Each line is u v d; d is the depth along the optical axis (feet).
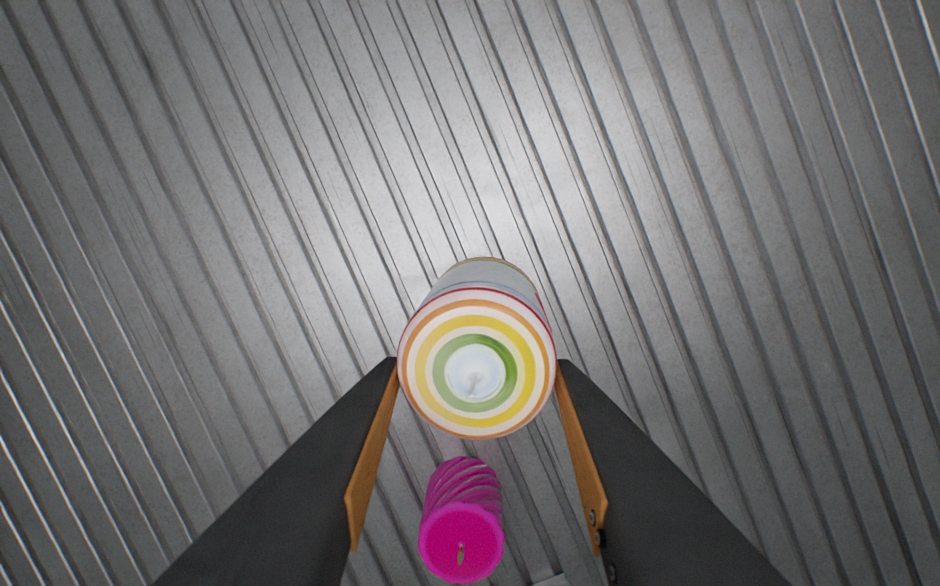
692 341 1.488
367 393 0.444
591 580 1.572
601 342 1.493
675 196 1.445
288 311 1.499
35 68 1.457
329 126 1.480
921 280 1.486
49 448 1.585
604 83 1.416
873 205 1.439
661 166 1.437
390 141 1.443
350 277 1.485
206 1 1.411
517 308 0.453
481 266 0.585
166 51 1.427
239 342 1.529
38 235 1.491
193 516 1.571
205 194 1.478
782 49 1.399
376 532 1.567
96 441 1.551
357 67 1.423
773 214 1.446
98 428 1.547
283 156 1.452
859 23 1.388
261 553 0.267
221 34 1.420
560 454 1.531
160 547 1.587
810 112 1.415
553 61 1.412
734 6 1.389
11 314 1.531
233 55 1.425
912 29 1.388
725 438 1.517
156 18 1.418
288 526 0.286
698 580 0.252
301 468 0.339
